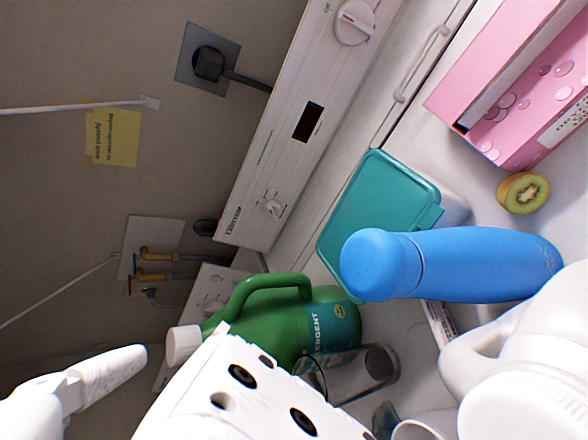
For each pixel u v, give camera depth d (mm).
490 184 360
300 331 423
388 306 461
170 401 60
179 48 605
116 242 845
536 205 310
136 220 811
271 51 678
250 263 840
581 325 111
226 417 55
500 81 290
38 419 68
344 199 414
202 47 601
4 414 68
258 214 671
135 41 570
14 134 589
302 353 423
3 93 543
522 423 93
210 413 55
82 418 960
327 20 470
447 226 361
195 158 774
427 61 440
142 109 650
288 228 701
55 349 1028
